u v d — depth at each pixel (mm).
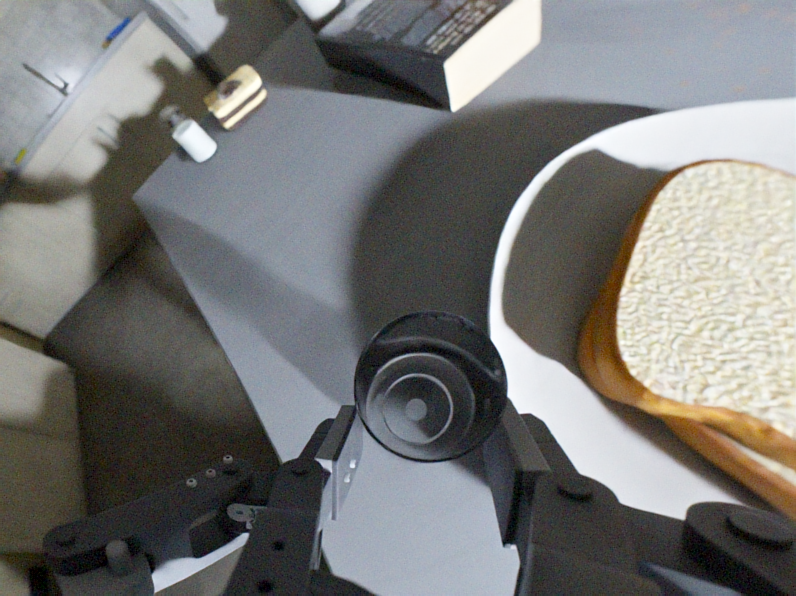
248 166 279
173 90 1349
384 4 135
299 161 223
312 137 220
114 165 1557
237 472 62
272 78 311
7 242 1734
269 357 171
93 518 56
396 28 123
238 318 208
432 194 115
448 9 84
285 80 287
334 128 201
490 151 84
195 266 277
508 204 73
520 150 68
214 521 63
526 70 61
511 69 70
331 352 139
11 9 1384
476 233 87
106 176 1588
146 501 60
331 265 163
